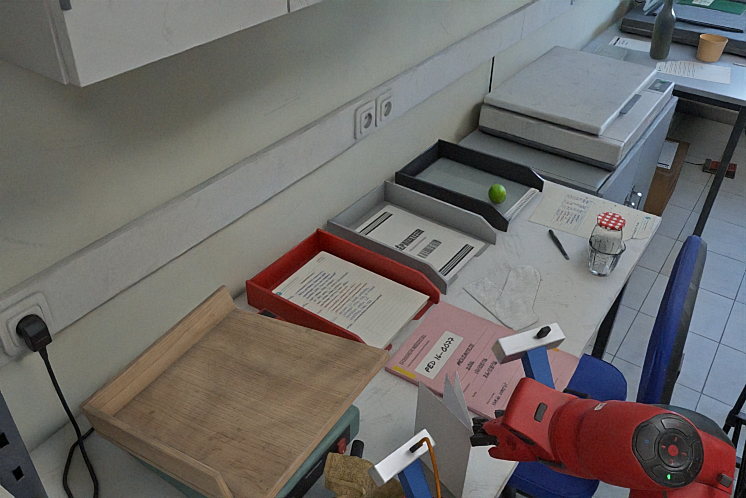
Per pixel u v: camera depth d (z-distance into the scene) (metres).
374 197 1.771
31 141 0.948
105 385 1.077
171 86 1.126
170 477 1.049
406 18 1.685
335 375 1.034
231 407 1.035
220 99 1.234
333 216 1.730
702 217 2.925
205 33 0.713
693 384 2.299
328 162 1.619
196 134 1.214
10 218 0.963
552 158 2.098
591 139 2.008
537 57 2.615
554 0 2.486
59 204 1.023
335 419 0.965
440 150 2.010
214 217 1.306
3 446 0.655
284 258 1.512
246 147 1.344
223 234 1.380
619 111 2.101
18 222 0.976
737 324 2.559
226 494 0.867
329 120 1.521
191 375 1.131
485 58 2.140
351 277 1.510
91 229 1.091
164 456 0.920
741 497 1.262
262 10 0.773
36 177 0.974
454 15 1.899
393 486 1.061
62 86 0.958
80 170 1.033
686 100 4.120
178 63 1.121
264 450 0.939
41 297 1.020
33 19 0.599
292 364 1.084
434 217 1.744
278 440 0.948
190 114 1.184
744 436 2.122
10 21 0.623
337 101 1.558
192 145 1.216
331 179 1.658
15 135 0.924
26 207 0.978
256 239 1.483
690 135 3.905
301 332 1.151
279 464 0.909
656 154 2.589
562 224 1.754
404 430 1.194
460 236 1.684
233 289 1.478
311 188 1.596
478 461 1.144
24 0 0.593
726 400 2.244
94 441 1.156
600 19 3.172
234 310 1.267
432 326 1.400
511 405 0.759
